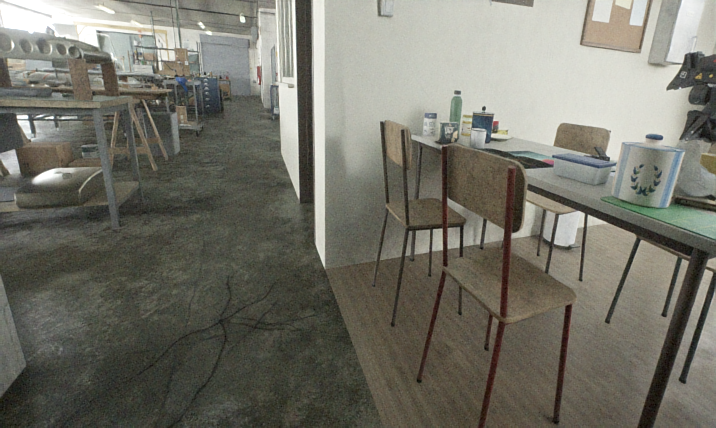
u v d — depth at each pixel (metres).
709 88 1.066
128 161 4.402
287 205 3.188
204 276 1.987
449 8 2.016
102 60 2.563
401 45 1.958
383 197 2.173
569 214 2.533
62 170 2.651
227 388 1.283
